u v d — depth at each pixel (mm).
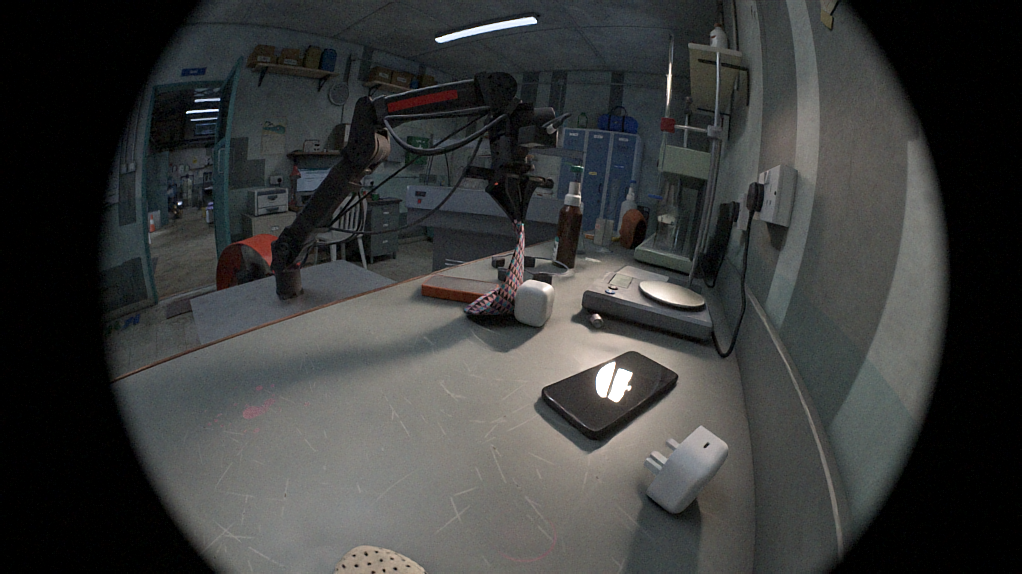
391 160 3785
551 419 277
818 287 215
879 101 89
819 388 165
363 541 129
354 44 2696
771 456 178
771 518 126
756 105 573
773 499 139
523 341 418
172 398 154
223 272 1230
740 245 664
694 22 1716
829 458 104
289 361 282
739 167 821
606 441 252
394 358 336
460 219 1995
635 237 1240
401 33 2607
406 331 399
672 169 840
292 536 111
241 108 1884
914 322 67
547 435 256
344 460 188
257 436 175
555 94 3823
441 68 3927
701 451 165
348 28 2259
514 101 457
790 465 142
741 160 790
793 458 143
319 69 2376
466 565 131
